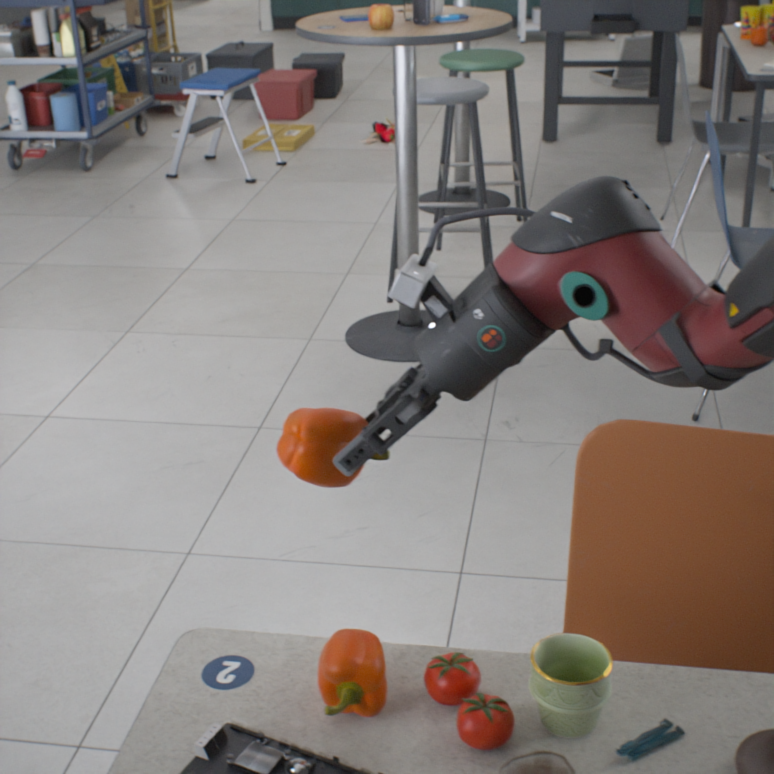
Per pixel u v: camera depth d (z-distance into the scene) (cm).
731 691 120.3
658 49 718.7
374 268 460.7
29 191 578.2
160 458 322.9
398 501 298.5
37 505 301.7
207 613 257.3
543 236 95.6
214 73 588.5
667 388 354.5
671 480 160.1
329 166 606.5
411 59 355.6
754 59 446.9
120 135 684.8
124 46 633.6
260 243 493.4
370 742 115.0
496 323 95.3
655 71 724.5
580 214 94.3
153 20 763.2
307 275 455.5
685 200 533.5
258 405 351.5
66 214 540.1
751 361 89.7
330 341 395.0
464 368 99.9
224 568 273.0
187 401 355.4
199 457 322.8
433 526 287.2
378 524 288.7
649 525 162.5
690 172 576.8
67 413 350.2
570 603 168.4
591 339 390.3
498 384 360.4
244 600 261.3
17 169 615.8
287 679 123.9
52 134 599.1
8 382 371.7
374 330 396.5
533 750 113.3
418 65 867.6
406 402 98.3
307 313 418.8
